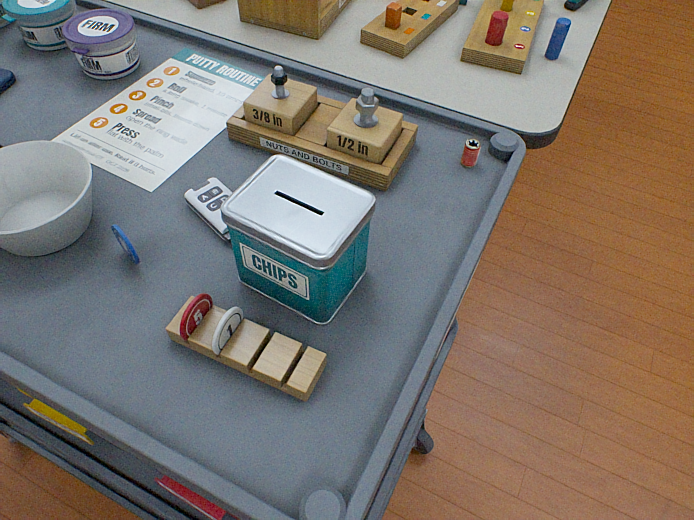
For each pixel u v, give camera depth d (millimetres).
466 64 861
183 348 410
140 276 451
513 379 1339
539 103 801
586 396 1316
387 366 406
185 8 948
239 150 554
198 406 382
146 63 647
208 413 379
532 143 770
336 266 382
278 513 329
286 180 402
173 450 351
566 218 1686
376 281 455
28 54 652
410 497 1160
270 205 386
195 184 521
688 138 1949
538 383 1334
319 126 547
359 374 401
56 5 630
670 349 1404
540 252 1597
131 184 519
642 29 2425
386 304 440
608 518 1144
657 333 1433
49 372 395
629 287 1525
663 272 1562
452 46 894
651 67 2233
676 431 1267
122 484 677
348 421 378
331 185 400
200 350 402
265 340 403
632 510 1156
